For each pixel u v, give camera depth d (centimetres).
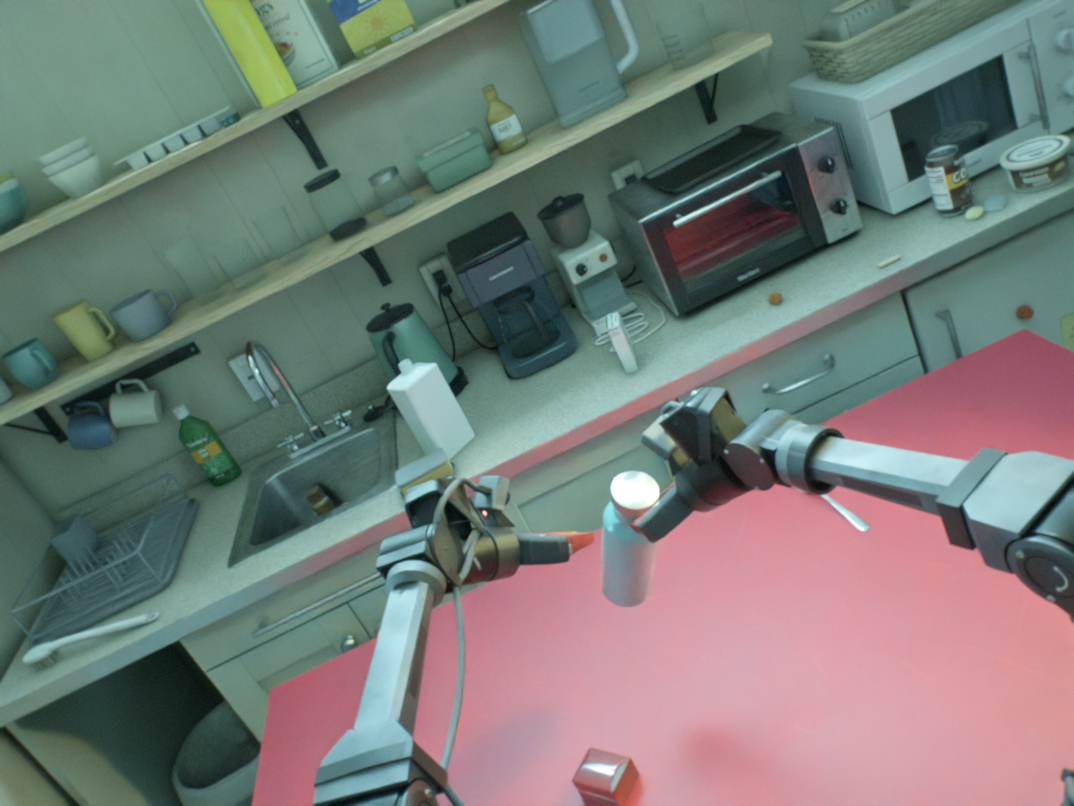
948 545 129.3
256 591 175.8
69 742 193.3
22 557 212.6
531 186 217.5
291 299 218.9
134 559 201.4
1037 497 65.5
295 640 184.4
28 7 189.4
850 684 116.8
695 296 188.9
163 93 198.6
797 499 150.8
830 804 104.8
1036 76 178.0
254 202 209.5
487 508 100.8
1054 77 183.1
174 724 231.8
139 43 194.5
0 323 211.2
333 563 176.2
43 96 195.6
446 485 97.6
